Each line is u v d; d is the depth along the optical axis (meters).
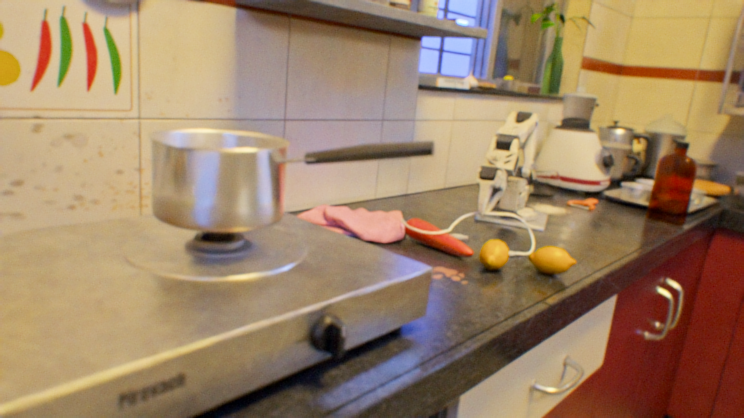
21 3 0.728
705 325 1.766
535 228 1.203
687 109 2.231
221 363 0.450
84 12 0.786
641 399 1.520
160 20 0.869
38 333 0.422
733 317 1.709
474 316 0.727
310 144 1.161
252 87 1.023
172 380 0.419
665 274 1.383
